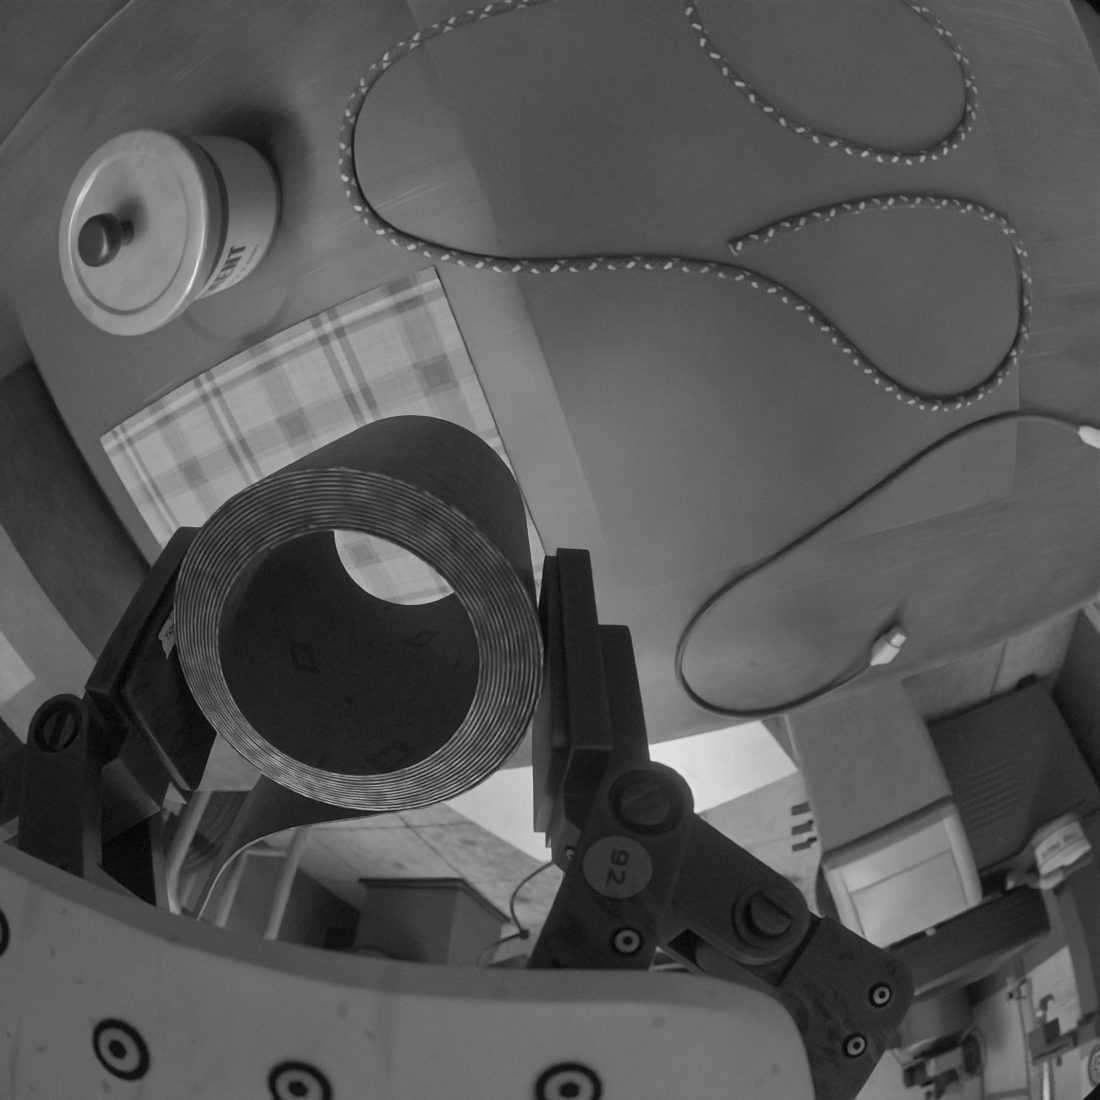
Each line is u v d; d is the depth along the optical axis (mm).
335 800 89
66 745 58
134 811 68
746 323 242
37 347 258
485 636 81
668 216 218
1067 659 1531
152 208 160
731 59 172
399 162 212
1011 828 1224
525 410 279
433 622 140
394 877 2628
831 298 230
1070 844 939
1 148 171
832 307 233
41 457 273
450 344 259
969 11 122
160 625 75
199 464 302
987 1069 1526
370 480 73
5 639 435
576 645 79
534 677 84
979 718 1595
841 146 184
